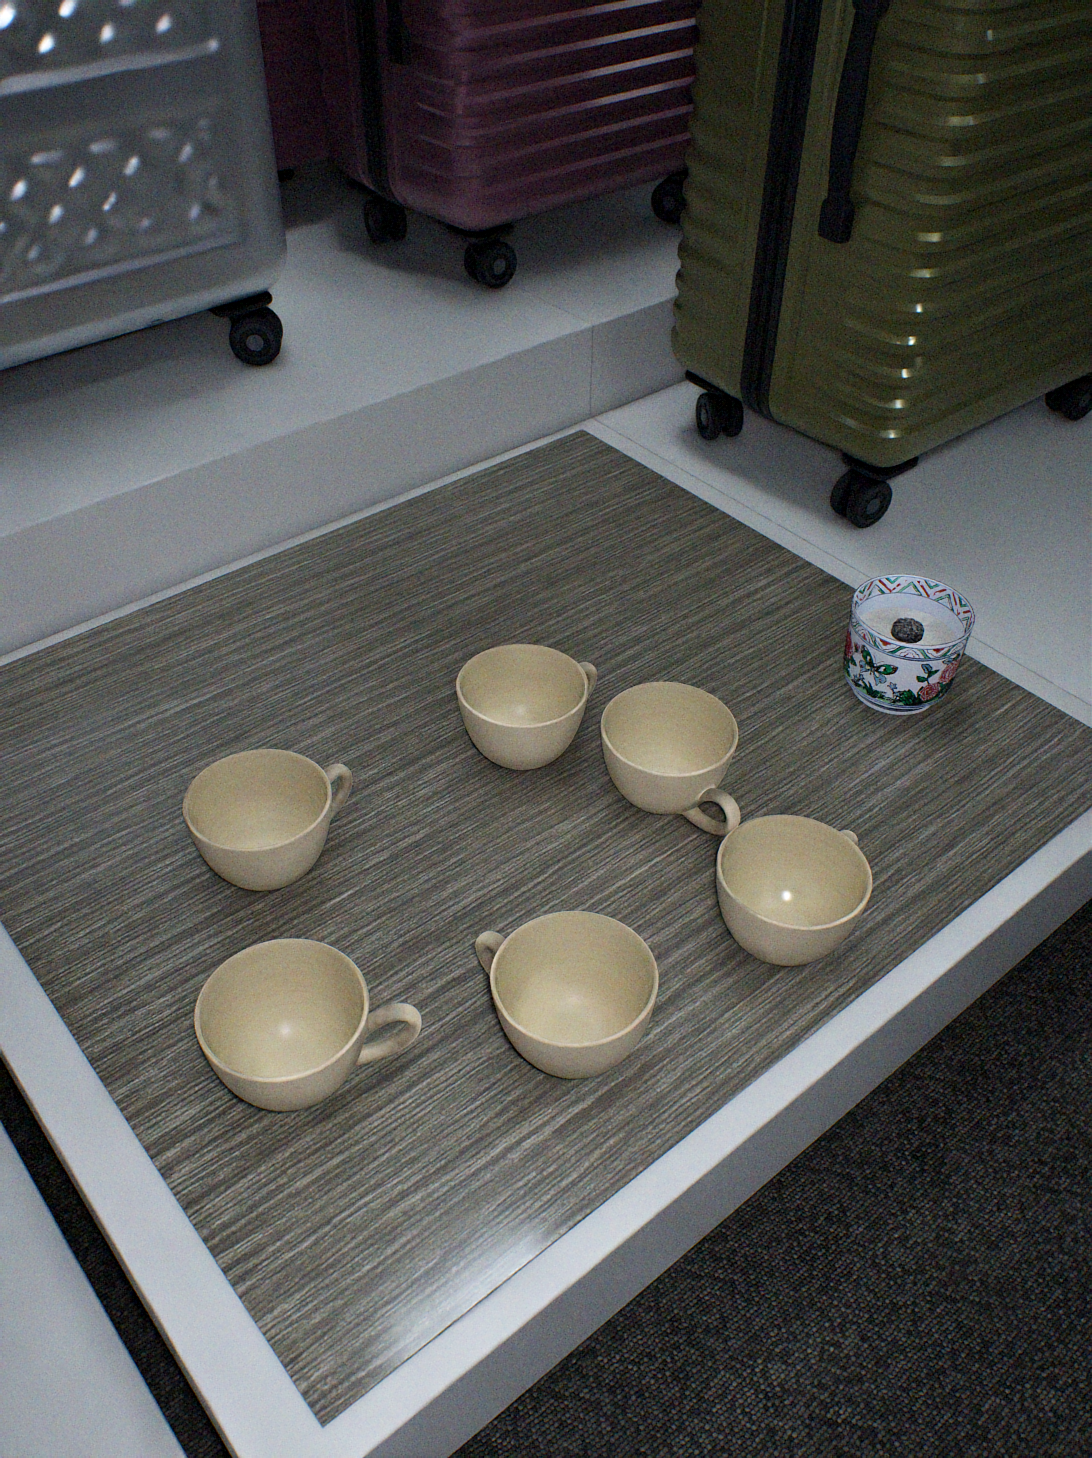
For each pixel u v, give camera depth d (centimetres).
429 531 122.9
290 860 84.0
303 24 140.5
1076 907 99.7
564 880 89.3
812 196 108.0
